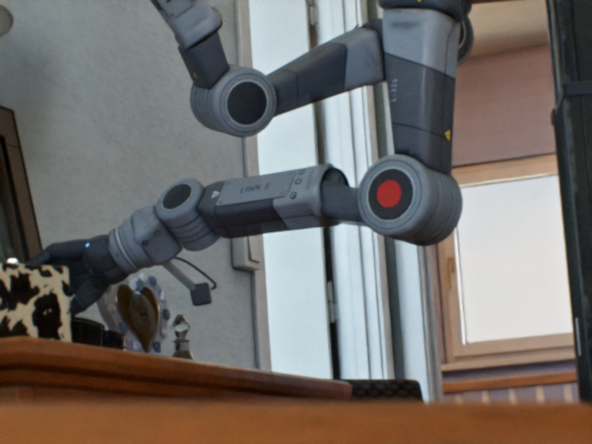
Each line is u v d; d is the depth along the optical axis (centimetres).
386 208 176.4
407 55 179.4
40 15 258.0
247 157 329.7
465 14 222.8
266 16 412.5
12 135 238.5
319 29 415.2
